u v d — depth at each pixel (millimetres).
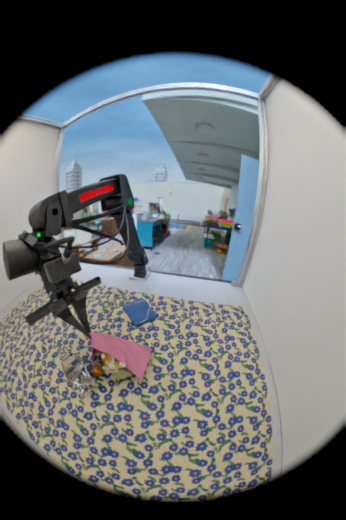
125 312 424
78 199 182
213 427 140
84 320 185
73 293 184
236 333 370
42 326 286
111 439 97
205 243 3799
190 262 2835
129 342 260
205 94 453
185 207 8057
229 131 1155
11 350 151
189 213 8225
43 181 363
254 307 449
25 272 112
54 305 142
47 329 285
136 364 222
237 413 160
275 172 281
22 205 295
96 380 209
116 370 184
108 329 351
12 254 82
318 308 154
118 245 2061
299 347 177
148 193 7872
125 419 146
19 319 263
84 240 2161
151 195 7926
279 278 314
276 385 195
